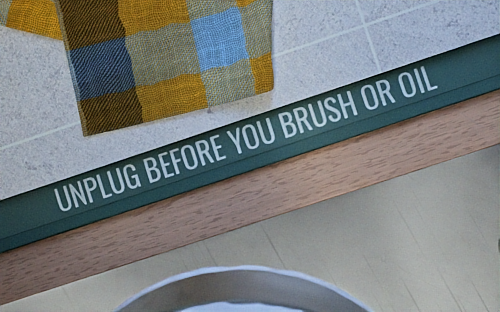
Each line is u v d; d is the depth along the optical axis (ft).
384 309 2.084
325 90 1.548
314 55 1.551
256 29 1.532
